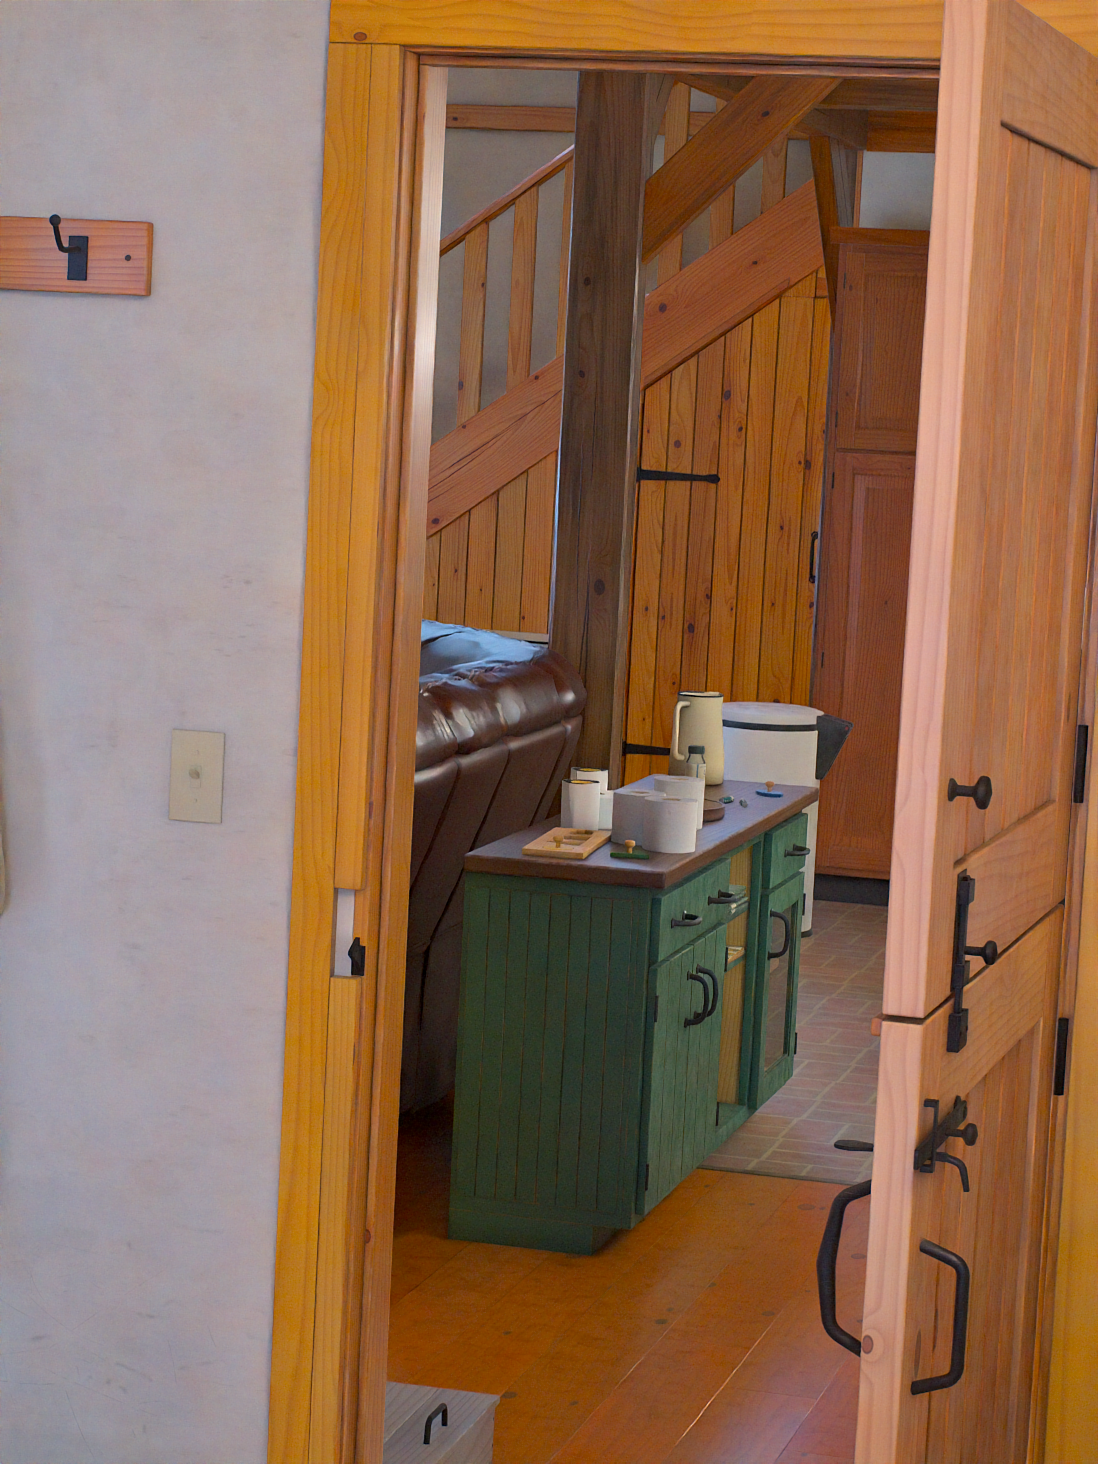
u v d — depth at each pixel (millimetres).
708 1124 7119
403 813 4304
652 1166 6637
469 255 13574
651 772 13548
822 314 13211
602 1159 6586
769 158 13226
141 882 4273
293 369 4163
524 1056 6609
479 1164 6652
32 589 4278
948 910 3236
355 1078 4212
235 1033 4258
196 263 4184
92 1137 4321
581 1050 6578
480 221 13548
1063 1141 3995
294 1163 4230
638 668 13525
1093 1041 3957
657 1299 6324
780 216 13229
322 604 4158
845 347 11031
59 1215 4342
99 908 4291
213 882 4248
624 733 13565
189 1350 4311
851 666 11120
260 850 4228
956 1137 3428
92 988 4303
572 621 8398
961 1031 3285
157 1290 4316
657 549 13463
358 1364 4297
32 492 4266
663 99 8814
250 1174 4269
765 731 10393
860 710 11122
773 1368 5920
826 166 11093
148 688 4248
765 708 10467
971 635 3283
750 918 7555
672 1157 6806
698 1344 6044
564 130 14401
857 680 11116
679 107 13302
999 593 3428
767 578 13358
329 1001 4200
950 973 3275
